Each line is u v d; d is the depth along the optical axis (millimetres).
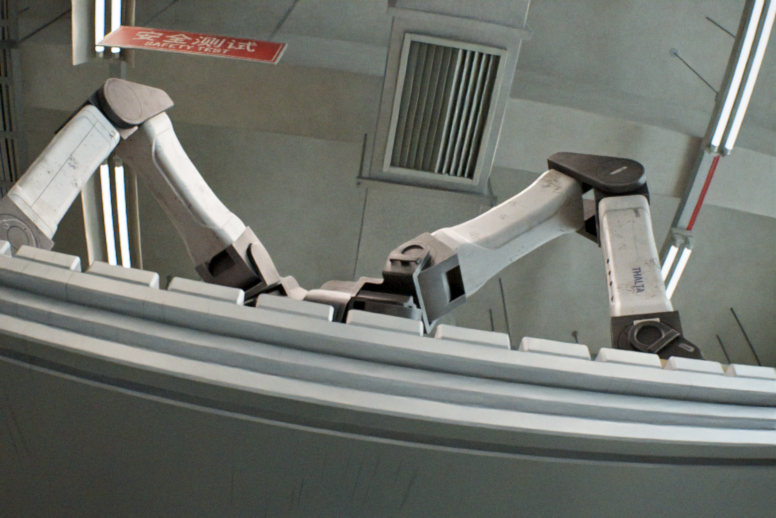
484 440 305
